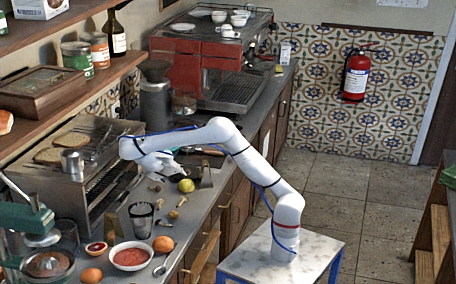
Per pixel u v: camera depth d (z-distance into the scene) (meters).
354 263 3.097
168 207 2.170
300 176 3.937
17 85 1.802
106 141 2.057
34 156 1.918
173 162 2.034
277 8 3.705
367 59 3.618
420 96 3.807
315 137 4.214
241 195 2.903
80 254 1.902
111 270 1.832
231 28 2.782
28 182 1.864
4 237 1.534
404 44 3.627
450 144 3.976
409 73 3.732
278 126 3.696
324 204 3.622
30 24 1.638
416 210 3.589
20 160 1.913
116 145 2.030
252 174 1.907
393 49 3.665
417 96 3.812
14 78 1.787
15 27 1.605
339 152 4.237
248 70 2.923
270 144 3.446
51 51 2.045
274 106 3.243
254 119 2.932
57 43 2.073
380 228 3.401
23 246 1.853
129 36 2.656
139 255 1.865
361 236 3.322
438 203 2.846
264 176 1.908
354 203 3.642
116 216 1.902
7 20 1.670
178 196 2.242
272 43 3.860
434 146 4.018
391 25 3.577
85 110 2.389
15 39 1.501
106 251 1.919
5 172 1.860
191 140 1.861
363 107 3.965
